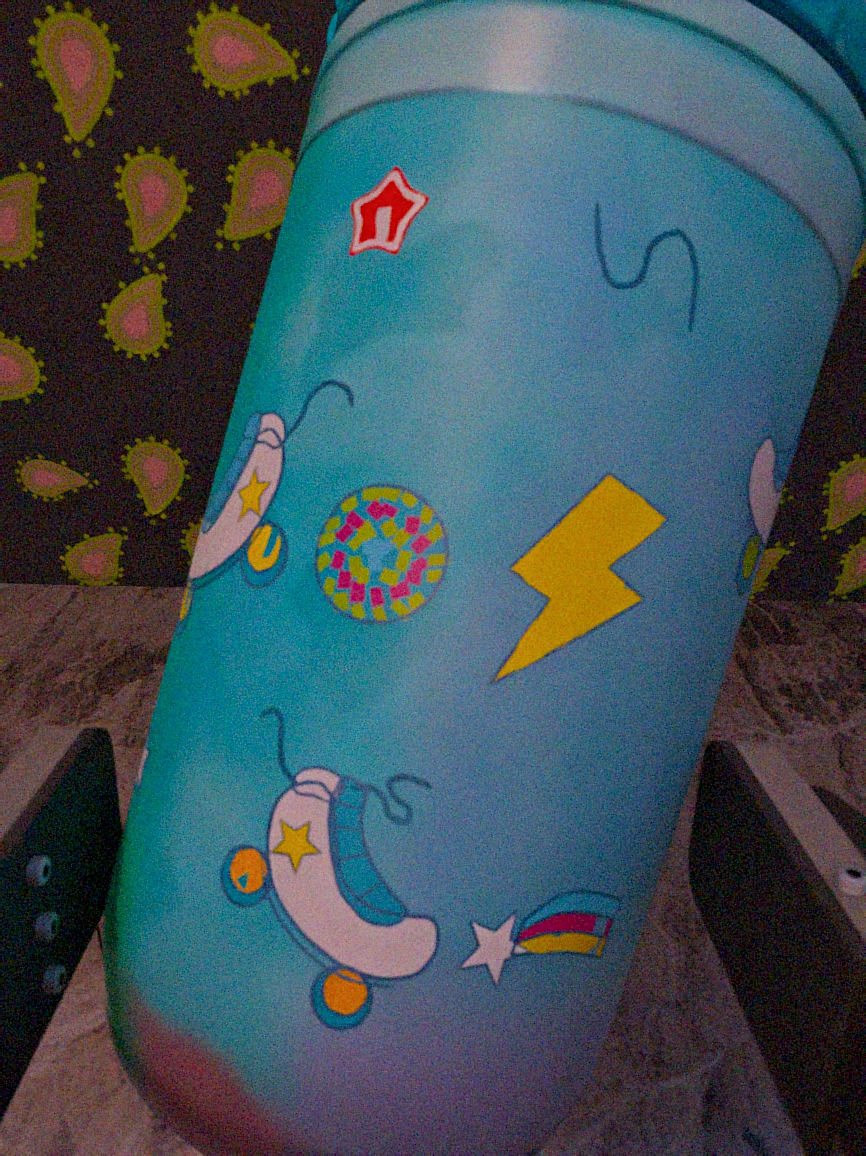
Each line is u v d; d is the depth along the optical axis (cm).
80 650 64.7
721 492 8.9
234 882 8.2
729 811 9.5
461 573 8.1
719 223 8.5
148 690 61.5
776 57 8.6
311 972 7.9
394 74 9.1
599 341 8.2
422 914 7.9
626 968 9.6
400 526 8.2
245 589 8.9
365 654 8.1
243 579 8.9
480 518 8.1
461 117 8.6
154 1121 39.5
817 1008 7.4
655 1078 41.4
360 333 8.7
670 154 8.4
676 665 8.9
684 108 8.3
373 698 8.1
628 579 8.4
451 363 8.3
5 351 58.7
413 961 7.9
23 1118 39.5
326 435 8.7
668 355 8.4
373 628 8.1
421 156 8.7
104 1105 40.0
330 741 8.1
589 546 8.2
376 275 8.7
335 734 8.1
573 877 8.4
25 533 67.9
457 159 8.6
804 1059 7.6
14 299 56.5
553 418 8.2
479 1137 8.3
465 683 8.0
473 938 8.0
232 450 9.9
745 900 9.0
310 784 8.1
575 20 8.4
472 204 8.4
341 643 8.2
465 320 8.3
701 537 8.8
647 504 8.4
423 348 8.4
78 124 50.2
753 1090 41.0
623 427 8.3
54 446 63.1
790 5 8.7
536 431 8.1
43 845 8.4
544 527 8.1
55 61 48.3
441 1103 8.0
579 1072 9.1
